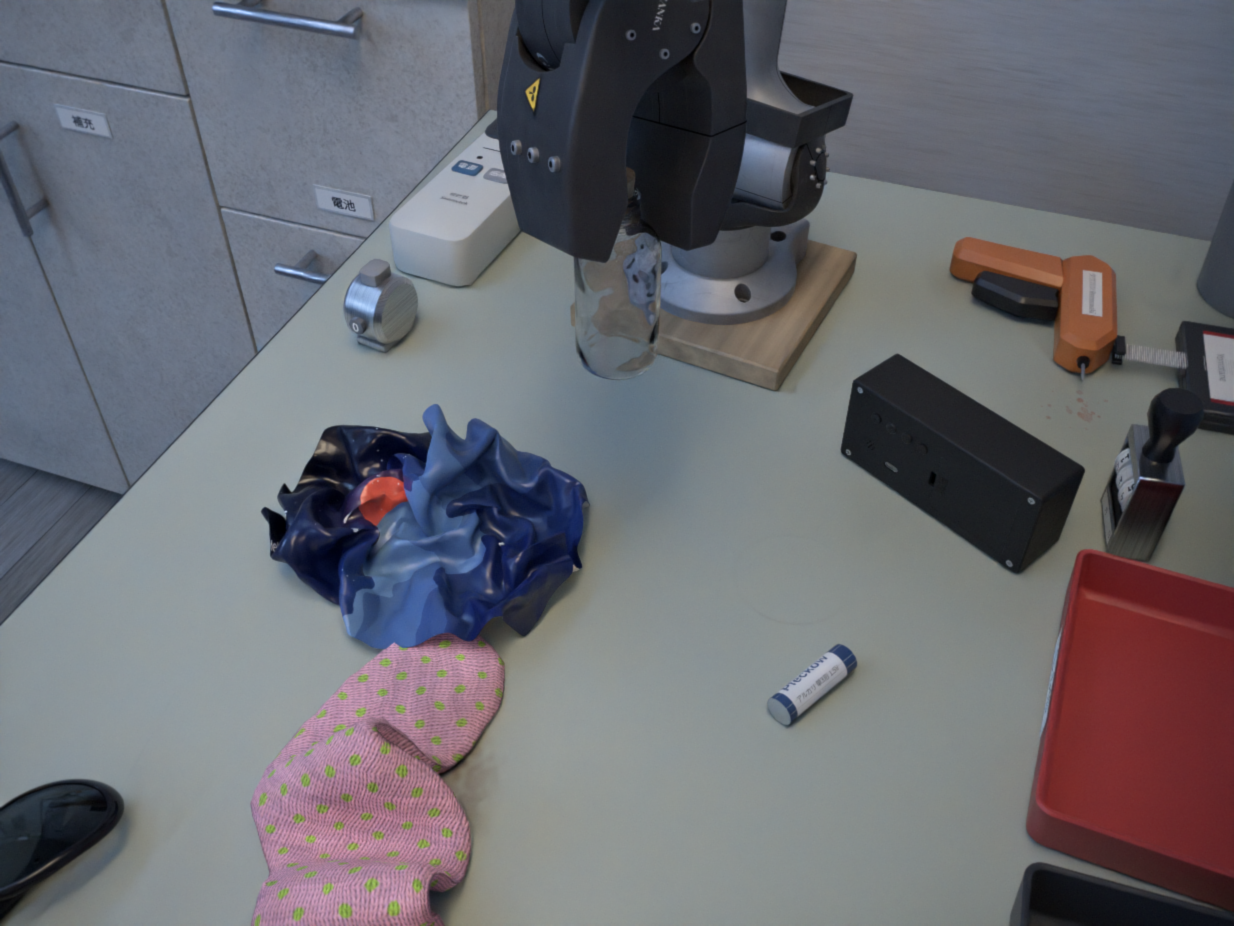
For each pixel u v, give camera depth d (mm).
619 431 721
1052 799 536
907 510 673
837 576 637
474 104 1079
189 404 1543
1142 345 783
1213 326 772
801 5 1394
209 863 517
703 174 482
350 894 462
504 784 545
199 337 1444
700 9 452
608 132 453
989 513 629
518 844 523
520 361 771
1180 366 743
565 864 516
